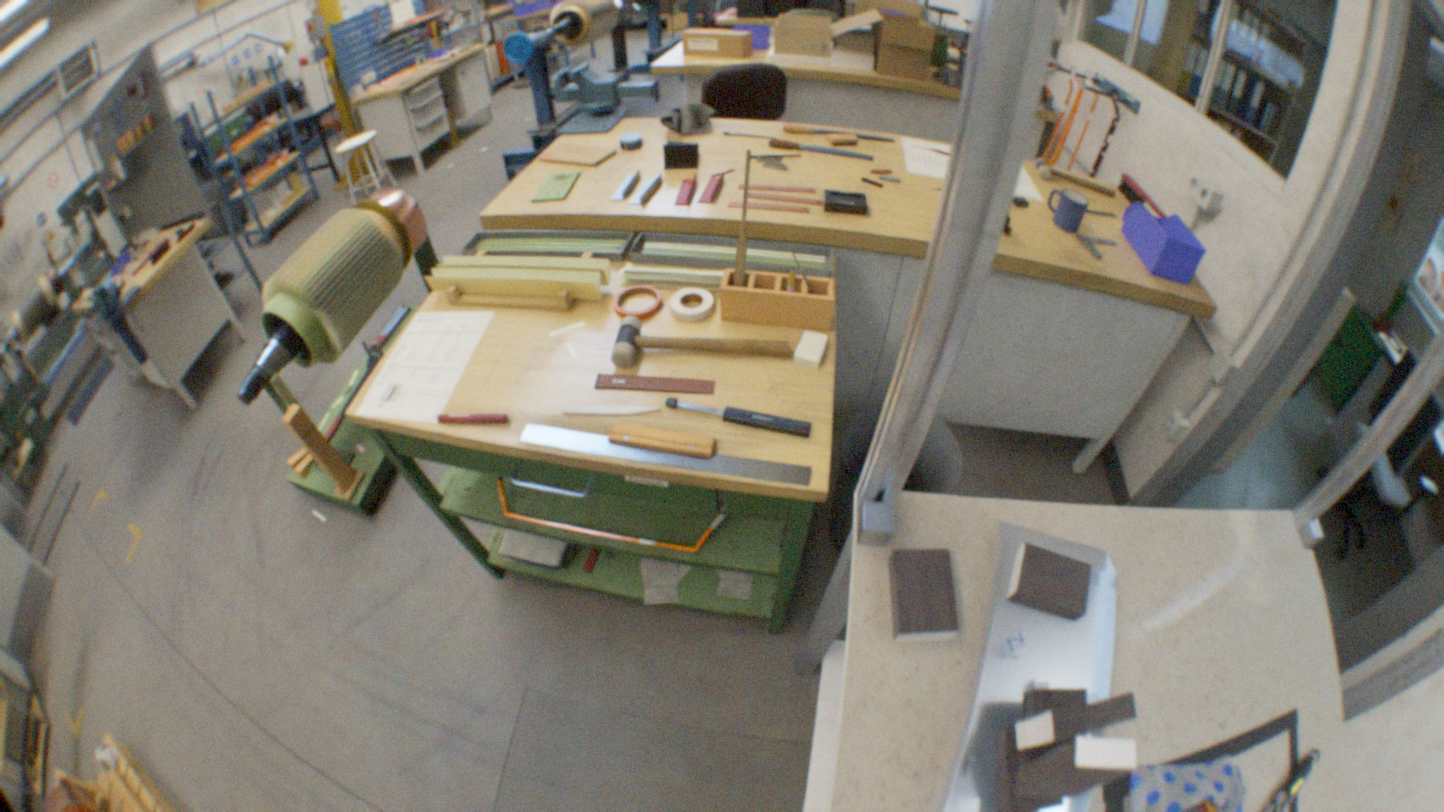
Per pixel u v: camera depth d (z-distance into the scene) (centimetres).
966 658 48.6
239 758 86.4
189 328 180.1
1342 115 43.2
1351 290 176.0
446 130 361.9
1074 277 105.9
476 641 130.0
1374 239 143.3
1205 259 110.4
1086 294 113.0
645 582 131.7
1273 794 25.3
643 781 106.8
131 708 77.6
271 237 316.9
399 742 105.9
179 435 175.9
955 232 32.6
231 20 369.6
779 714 119.4
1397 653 27.9
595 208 118.8
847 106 225.9
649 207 118.0
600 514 111.2
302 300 126.6
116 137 116.3
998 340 130.2
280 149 534.1
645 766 109.6
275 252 296.4
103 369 218.9
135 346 129.6
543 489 83.6
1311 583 44.3
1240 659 40.8
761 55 231.6
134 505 143.0
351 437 165.8
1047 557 52.9
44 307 150.7
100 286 99.1
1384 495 89.8
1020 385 140.4
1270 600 45.0
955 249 33.6
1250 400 93.8
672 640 133.5
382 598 135.8
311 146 472.7
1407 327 118.7
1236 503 148.4
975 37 24.6
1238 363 96.2
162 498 149.0
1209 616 46.3
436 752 106.0
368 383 88.6
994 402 147.5
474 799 98.5
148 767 64.6
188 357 181.6
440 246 271.8
